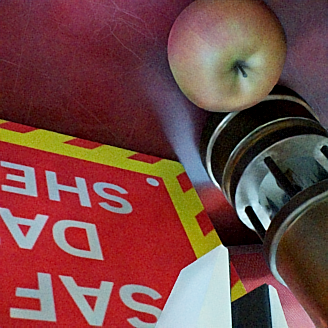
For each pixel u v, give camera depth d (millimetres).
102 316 247
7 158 322
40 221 286
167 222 335
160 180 375
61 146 359
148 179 370
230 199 384
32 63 344
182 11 323
